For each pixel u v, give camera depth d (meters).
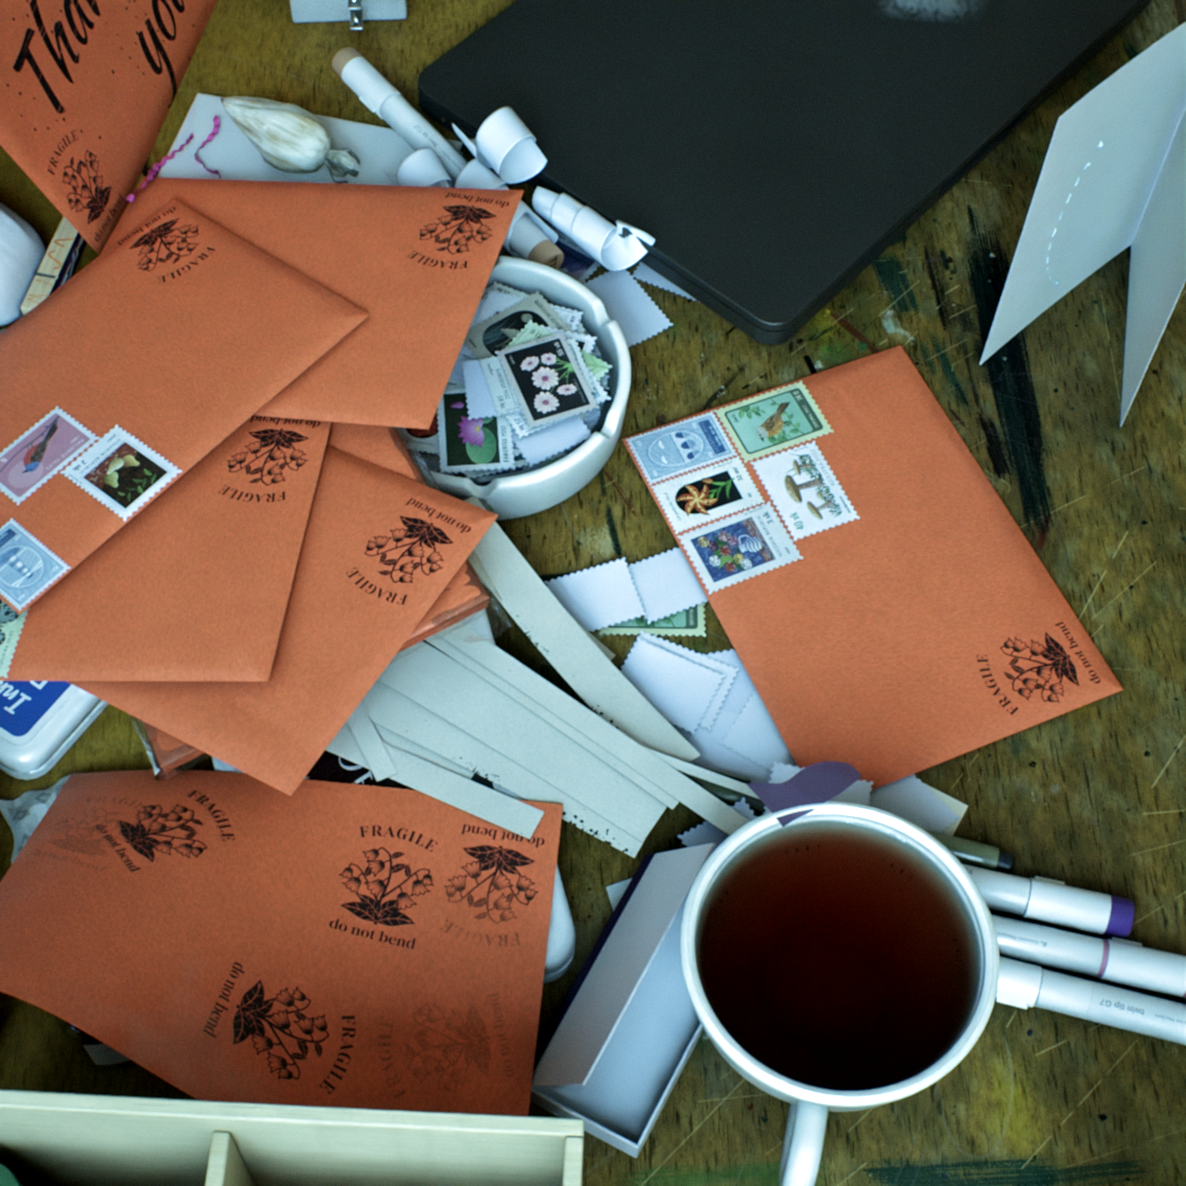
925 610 0.752
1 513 0.735
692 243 0.832
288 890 0.653
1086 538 0.776
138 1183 0.578
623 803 0.687
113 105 0.851
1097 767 0.722
